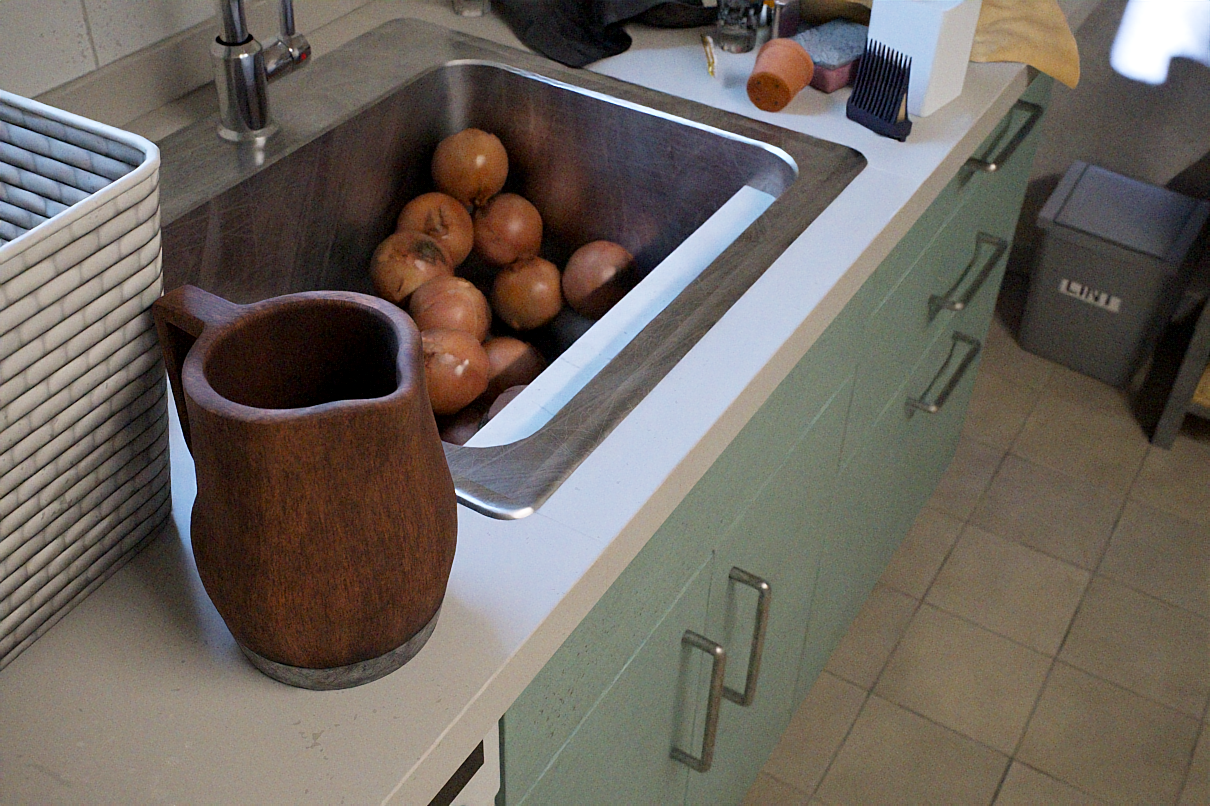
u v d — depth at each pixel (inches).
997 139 58.13
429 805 29.23
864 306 48.25
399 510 23.58
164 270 39.88
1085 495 84.34
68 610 27.17
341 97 45.97
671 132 45.91
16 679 26.07
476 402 44.91
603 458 31.71
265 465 22.25
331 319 24.99
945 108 46.89
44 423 24.15
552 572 28.73
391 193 48.33
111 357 25.08
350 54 48.70
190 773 24.50
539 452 31.66
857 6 49.06
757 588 44.78
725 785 56.85
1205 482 85.66
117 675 26.22
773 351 35.30
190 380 22.66
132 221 24.04
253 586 23.77
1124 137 94.51
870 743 68.86
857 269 39.49
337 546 23.25
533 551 29.21
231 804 24.01
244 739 25.11
